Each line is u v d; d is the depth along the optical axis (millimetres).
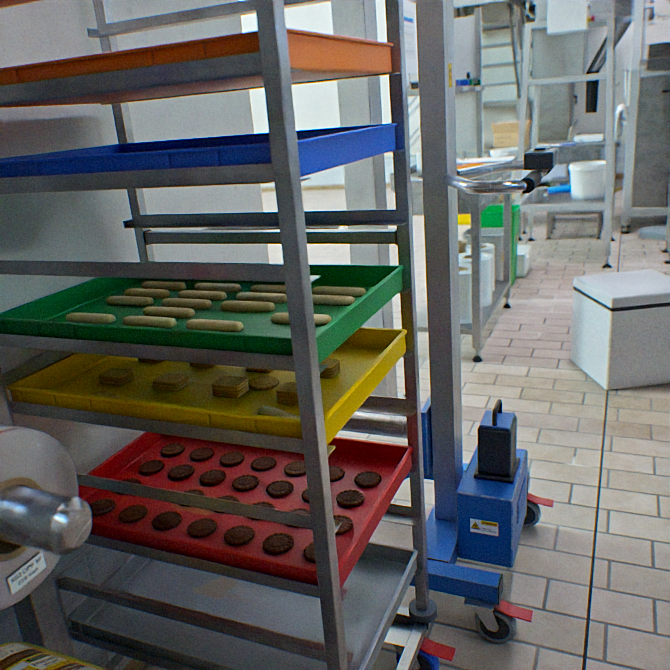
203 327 1071
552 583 1777
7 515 699
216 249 1827
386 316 2743
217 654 1242
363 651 1219
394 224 1174
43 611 1068
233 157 828
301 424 881
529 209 4869
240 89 1201
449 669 1539
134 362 1328
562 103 8291
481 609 1574
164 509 1268
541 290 4365
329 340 926
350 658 1055
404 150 1153
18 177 967
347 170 2558
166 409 1018
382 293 1120
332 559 948
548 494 2168
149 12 1522
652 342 2809
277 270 846
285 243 800
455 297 1616
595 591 1736
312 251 6182
